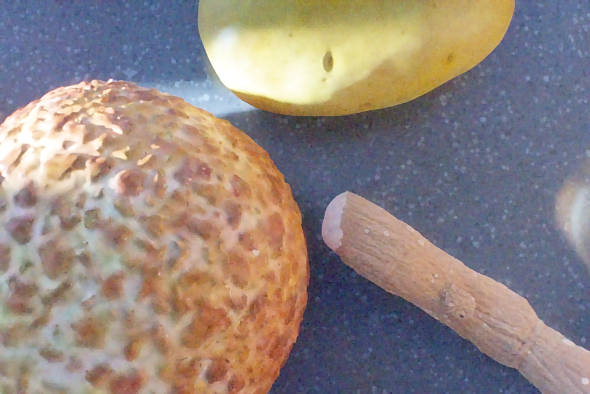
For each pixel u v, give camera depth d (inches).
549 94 9.08
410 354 8.92
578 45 9.11
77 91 7.79
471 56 7.92
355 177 9.16
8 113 9.57
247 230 7.23
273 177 7.91
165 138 7.34
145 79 9.47
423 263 7.99
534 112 9.07
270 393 9.00
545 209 8.96
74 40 9.59
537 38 9.16
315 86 7.78
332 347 8.99
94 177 6.99
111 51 9.54
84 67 9.54
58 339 6.76
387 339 8.96
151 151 7.21
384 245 7.91
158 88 9.44
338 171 9.18
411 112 9.18
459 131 9.12
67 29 9.61
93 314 6.73
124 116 7.38
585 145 8.99
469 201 9.04
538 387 8.07
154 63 9.48
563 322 8.82
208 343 7.02
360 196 8.30
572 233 8.91
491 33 7.83
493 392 8.80
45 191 6.98
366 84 7.80
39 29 9.64
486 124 9.10
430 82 7.95
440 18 7.42
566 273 8.87
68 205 6.91
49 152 7.15
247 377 7.45
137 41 9.52
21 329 6.82
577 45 9.11
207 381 7.11
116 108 7.51
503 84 9.13
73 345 6.76
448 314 8.19
